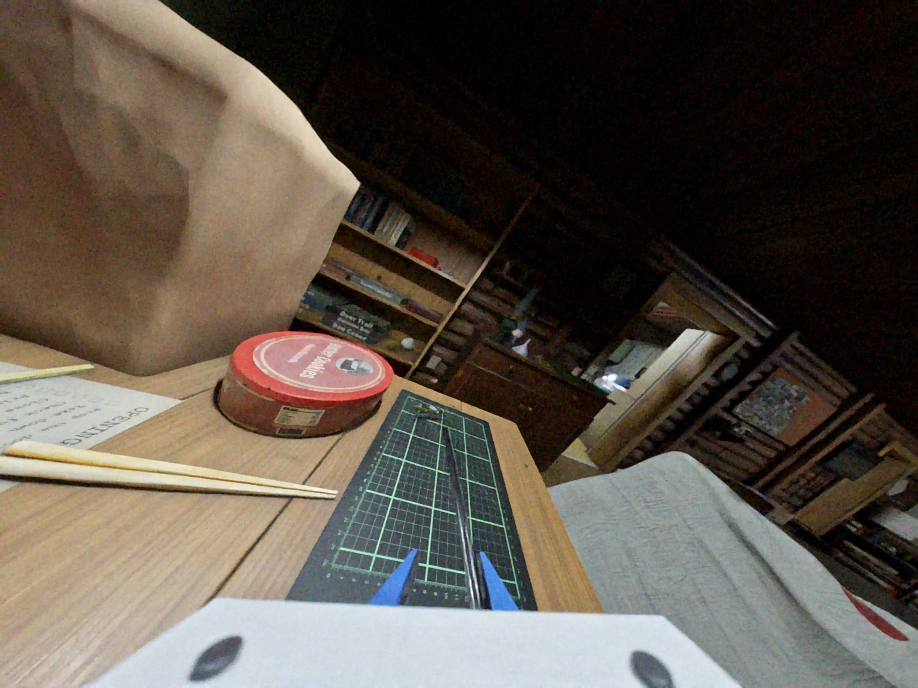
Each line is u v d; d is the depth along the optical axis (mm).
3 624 88
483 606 73
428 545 191
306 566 144
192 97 152
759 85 648
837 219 872
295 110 186
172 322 202
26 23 132
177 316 203
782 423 2035
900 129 592
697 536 411
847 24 492
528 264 1394
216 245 193
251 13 588
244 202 193
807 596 292
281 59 666
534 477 365
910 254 854
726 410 1996
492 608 65
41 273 175
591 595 223
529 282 1470
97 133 152
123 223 169
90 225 168
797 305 1439
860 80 553
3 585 95
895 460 2599
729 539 386
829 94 599
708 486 445
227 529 145
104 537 119
